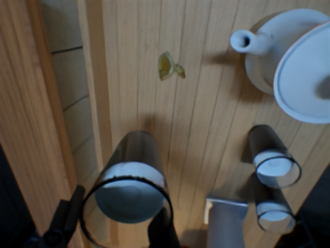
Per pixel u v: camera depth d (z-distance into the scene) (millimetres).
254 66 281
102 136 476
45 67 252
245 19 335
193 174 529
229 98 407
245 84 386
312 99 181
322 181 1454
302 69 173
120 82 447
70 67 342
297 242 1591
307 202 1575
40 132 296
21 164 347
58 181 346
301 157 434
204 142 472
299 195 483
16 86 263
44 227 443
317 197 1531
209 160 495
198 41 369
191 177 536
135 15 372
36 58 238
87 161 457
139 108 468
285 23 247
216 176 515
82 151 428
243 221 550
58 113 291
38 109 274
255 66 279
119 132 518
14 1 208
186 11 349
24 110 281
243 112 415
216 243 448
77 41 348
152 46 392
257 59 270
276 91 190
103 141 486
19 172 360
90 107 427
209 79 398
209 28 354
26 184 374
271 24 258
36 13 226
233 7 331
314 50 166
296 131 408
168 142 497
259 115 410
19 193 1213
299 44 173
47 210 403
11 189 1154
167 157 521
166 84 424
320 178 1445
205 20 349
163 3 352
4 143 329
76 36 343
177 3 347
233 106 413
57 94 282
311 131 401
